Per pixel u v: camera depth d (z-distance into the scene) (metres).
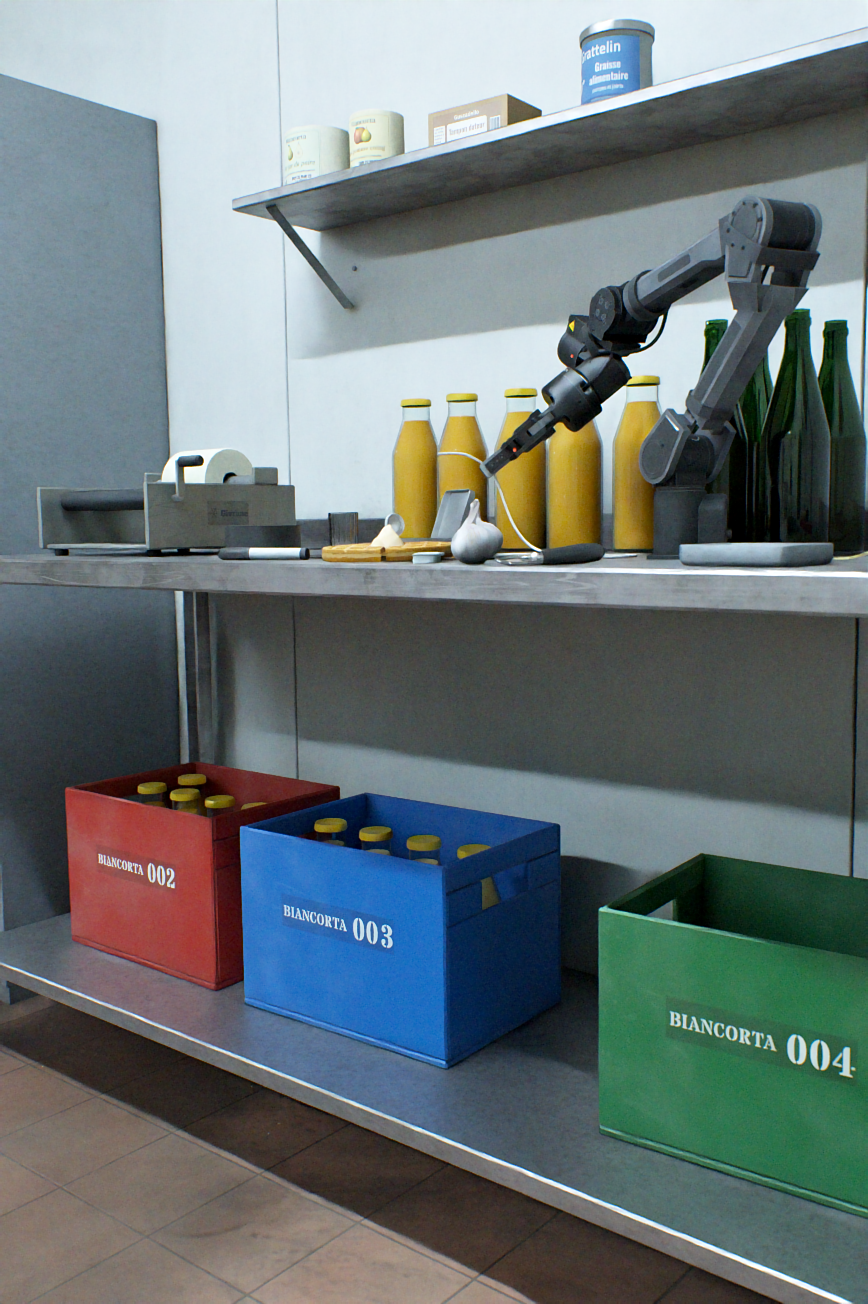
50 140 2.423
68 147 2.455
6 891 2.444
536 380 2.060
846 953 1.608
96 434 2.541
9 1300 1.531
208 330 2.573
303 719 2.497
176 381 2.654
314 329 2.377
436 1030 1.698
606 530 1.976
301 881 1.833
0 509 2.385
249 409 2.515
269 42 2.384
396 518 1.996
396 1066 1.709
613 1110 1.498
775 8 1.746
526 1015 1.852
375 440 2.302
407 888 1.706
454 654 2.227
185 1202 1.742
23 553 2.428
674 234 1.875
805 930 1.637
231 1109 2.014
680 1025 1.433
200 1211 1.719
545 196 2.016
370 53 2.225
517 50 2.026
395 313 2.243
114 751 2.620
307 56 2.324
